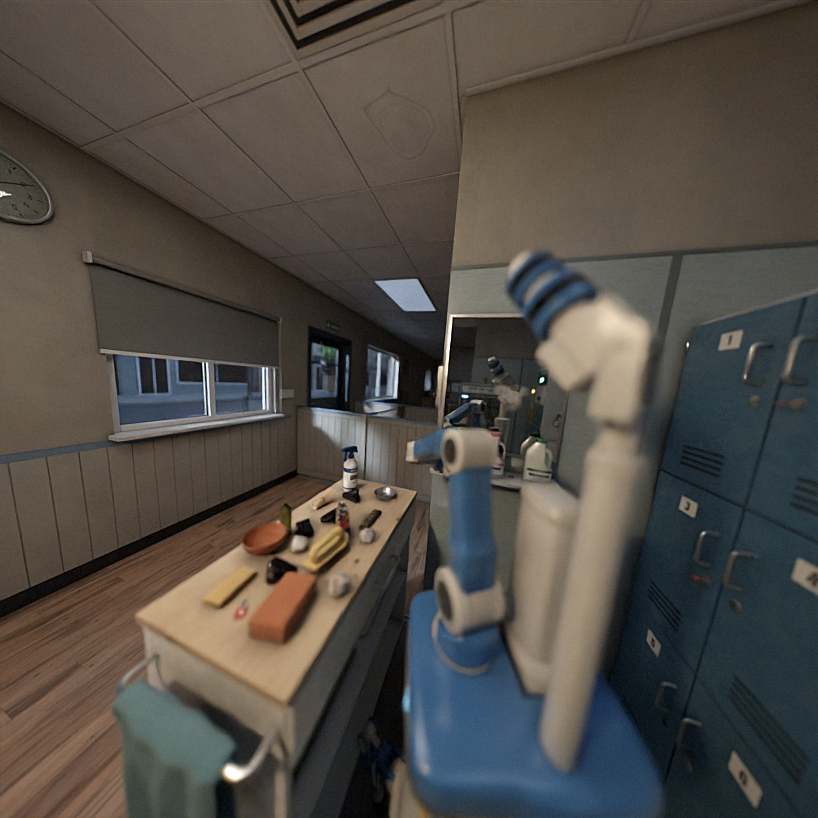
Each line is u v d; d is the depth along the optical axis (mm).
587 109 860
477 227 1012
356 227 1871
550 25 768
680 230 822
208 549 1838
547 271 334
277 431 2879
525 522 484
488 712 392
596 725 386
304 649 472
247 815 490
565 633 328
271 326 2635
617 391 246
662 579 831
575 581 317
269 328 2614
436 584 518
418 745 354
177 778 395
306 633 502
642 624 898
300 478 3204
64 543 1436
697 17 730
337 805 719
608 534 287
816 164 716
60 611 1313
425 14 761
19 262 1208
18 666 1070
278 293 2690
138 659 1127
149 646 532
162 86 1016
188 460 2014
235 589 571
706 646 662
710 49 754
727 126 761
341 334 3933
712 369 735
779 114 726
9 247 1179
